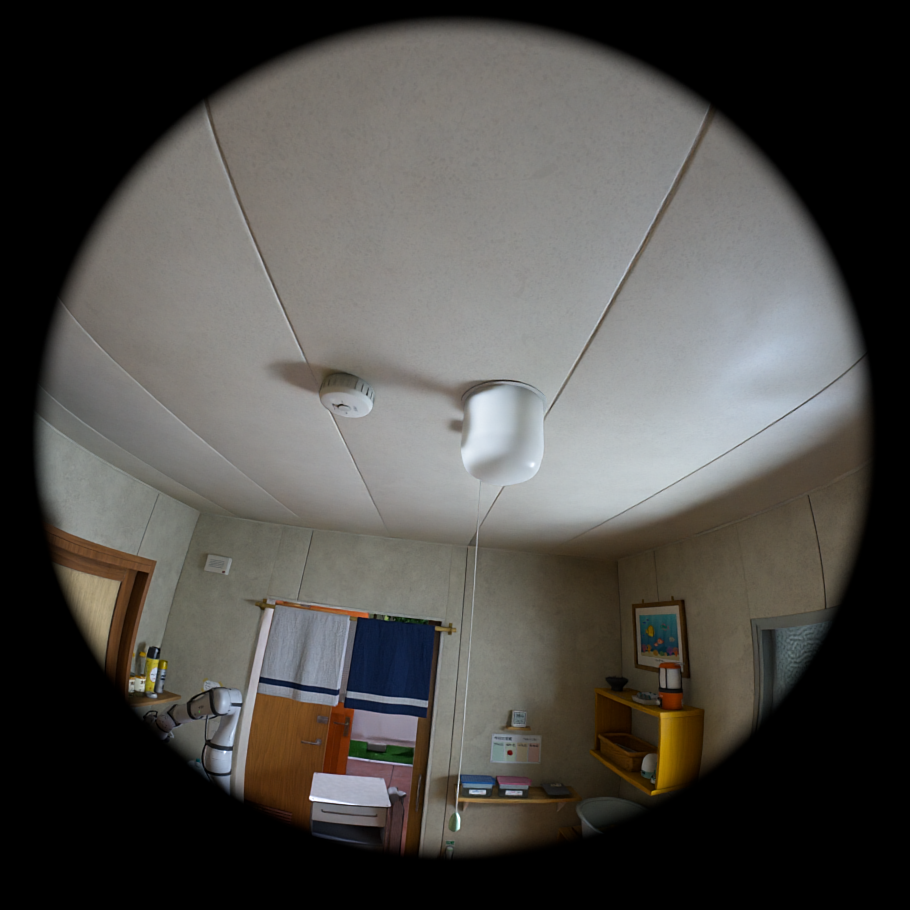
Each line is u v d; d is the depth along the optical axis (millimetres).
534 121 286
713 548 1360
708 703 1202
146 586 1021
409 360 609
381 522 1765
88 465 1281
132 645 941
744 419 665
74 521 1209
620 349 536
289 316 537
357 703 1695
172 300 516
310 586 1969
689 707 1268
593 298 457
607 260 405
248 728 1699
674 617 1515
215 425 921
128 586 988
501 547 2067
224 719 1094
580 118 278
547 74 250
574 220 366
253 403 794
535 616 1981
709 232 353
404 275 454
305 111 287
